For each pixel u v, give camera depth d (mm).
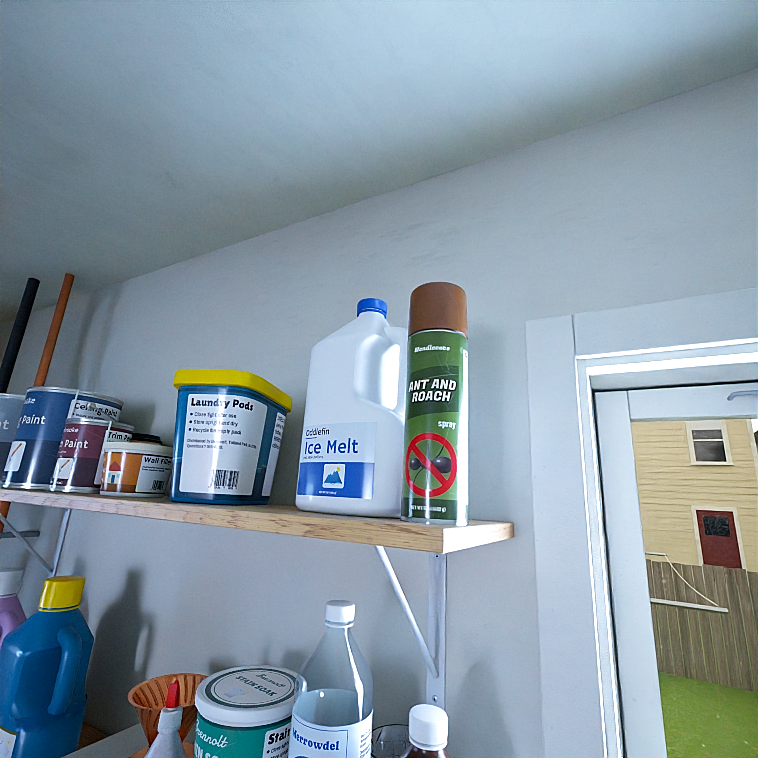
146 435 843
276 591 672
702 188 526
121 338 1115
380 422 451
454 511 382
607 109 600
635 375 555
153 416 955
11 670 644
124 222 924
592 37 510
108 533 921
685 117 560
